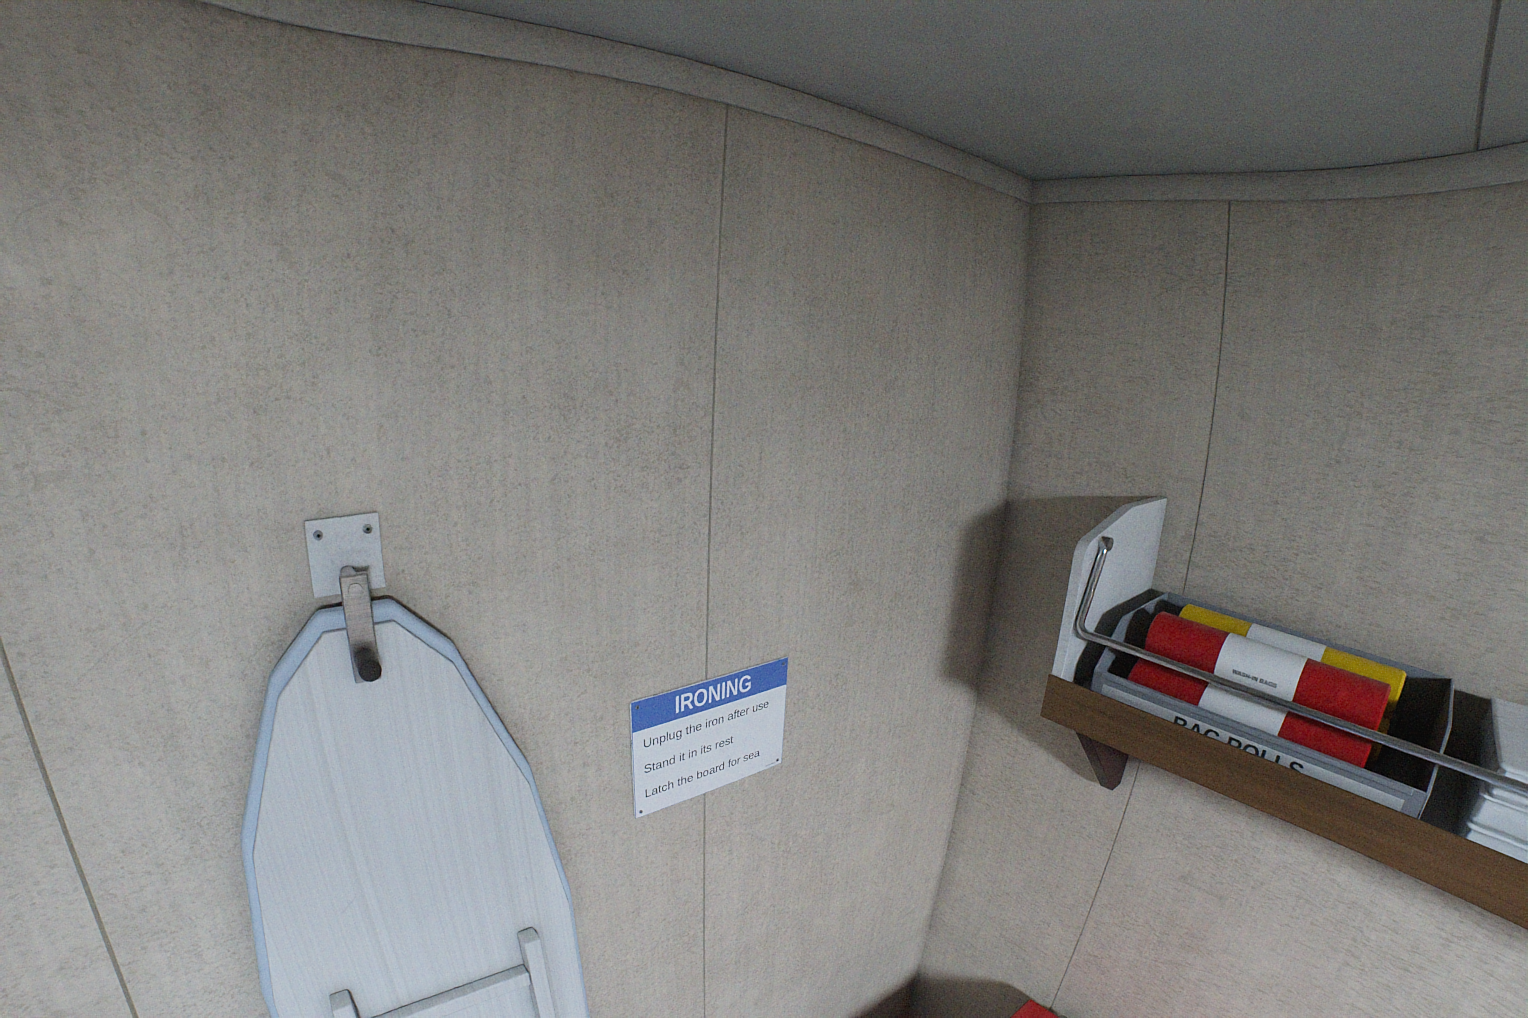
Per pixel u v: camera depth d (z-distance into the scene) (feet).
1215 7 1.236
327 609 1.590
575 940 2.287
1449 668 1.980
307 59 1.306
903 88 2.064
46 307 1.129
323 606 1.654
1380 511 2.124
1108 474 3.042
